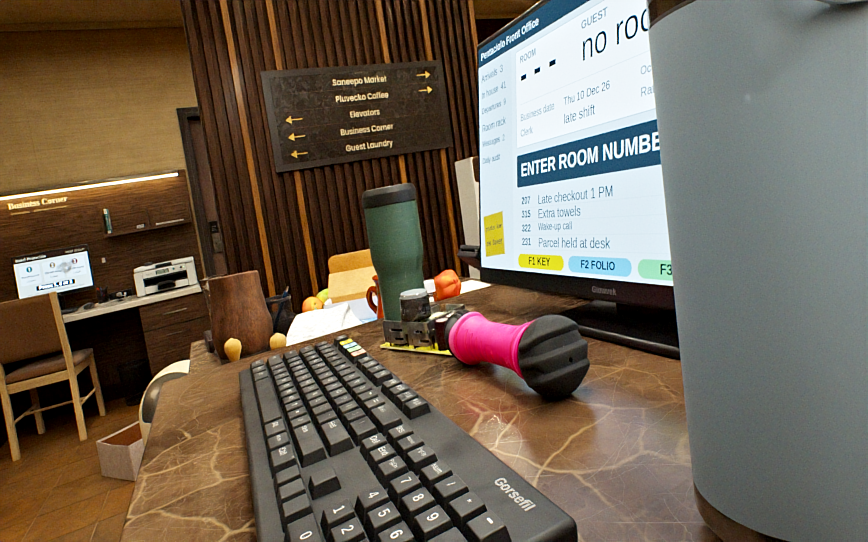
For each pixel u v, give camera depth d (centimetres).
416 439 31.6
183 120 442.6
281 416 39.7
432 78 285.4
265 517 27.6
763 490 19.1
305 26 255.5
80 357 355.8
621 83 46.6
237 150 242.5
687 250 20.4
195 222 449.3
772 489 18.9
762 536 19.4
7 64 389.7
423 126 283.5
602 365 44.0
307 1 257.7
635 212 45.5
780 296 17.7
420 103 282.4
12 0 356.1
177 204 441.3
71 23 404.5
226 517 31.6
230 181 241.4
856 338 17.2
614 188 47.7
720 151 18.3
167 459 41.8
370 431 34.2
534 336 37.9
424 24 284.4
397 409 38.5
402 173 280.2
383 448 31.2
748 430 19.2
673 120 20.0
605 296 49.3
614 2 47.1
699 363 20.7
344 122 263.6
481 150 70.1
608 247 48.7
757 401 18.7
